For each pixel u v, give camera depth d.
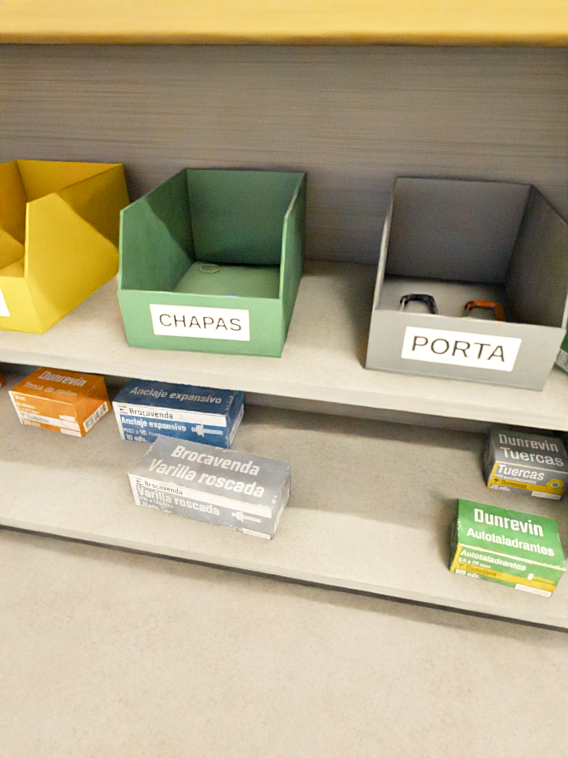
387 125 0.561
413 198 0.557
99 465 0.710
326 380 0.420
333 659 0.586
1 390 0.866
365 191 0.606
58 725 0.527
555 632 0.615
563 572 0.514
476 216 0.552
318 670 0.576
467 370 0.411
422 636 0.610
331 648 0.597
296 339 0.479
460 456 0.731
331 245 0.653
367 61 0.531
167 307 0.433
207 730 0.524
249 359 0.448
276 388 0.424
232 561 0.583
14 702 0.546
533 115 0.529
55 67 0.597
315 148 0.590
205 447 0.659
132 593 0.656
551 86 0.511
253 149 0.605
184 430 0.721
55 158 0.661
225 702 0.547
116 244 0.608
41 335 0.483
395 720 0.533
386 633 0.613
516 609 0.530
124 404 0.713
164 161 0.635
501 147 0.551
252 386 0.428
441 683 0.565
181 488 0.600
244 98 0.575
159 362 0.442
